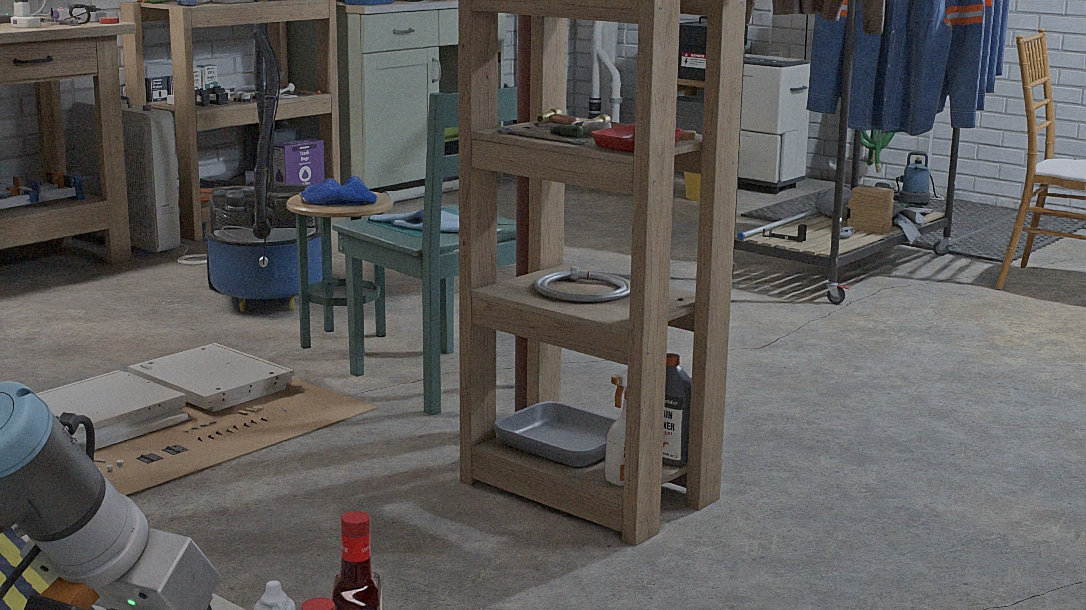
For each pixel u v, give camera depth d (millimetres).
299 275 4216
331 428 3635
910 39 4986
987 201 6469
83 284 4939
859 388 3994
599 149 2857
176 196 5316
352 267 3935
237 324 4504
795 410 3814
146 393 3684
